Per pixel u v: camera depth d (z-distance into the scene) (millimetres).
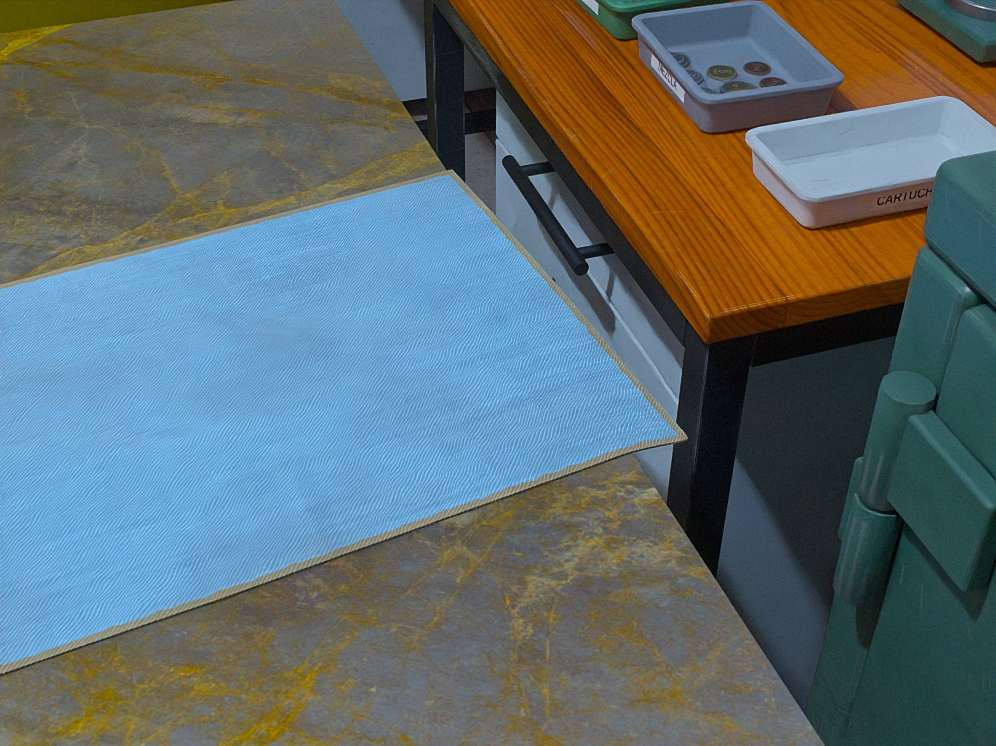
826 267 796
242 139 939
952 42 1016
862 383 968
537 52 1014
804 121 871
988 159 598
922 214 841
